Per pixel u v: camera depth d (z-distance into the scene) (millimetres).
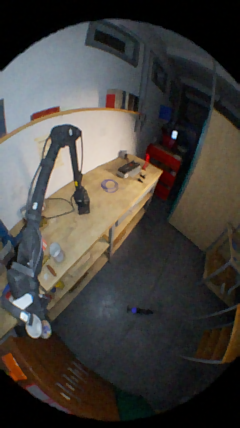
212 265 1147
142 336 916
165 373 489
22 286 184
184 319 966
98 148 1108
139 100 857
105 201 892
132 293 1259
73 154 461
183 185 1472
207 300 1090
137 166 1210
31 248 235
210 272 1119
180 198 1582
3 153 348
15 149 423
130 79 734
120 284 1323
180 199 1590
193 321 936
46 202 834
